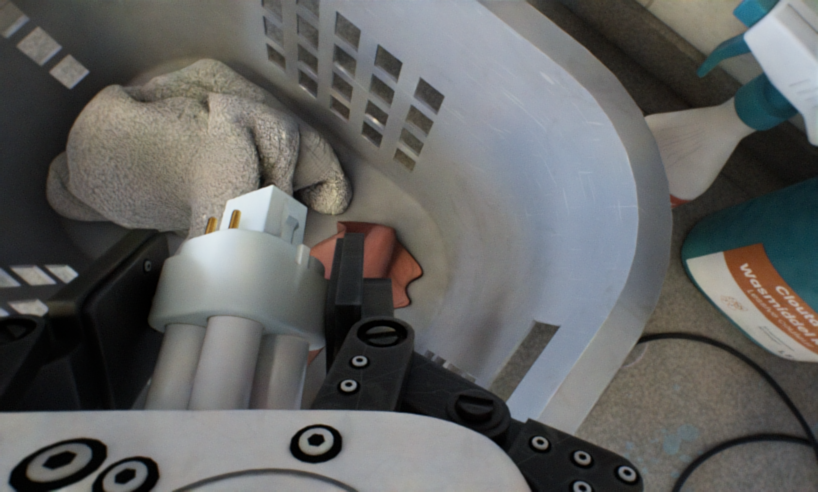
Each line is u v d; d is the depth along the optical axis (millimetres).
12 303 303
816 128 296
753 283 402
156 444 56
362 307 112
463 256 422
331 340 102
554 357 238
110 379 101
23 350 82
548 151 289
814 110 289
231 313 106
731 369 469
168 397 107
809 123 297
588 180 269
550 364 236
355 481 53
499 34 254
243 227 128
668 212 239
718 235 428
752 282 402
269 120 379
